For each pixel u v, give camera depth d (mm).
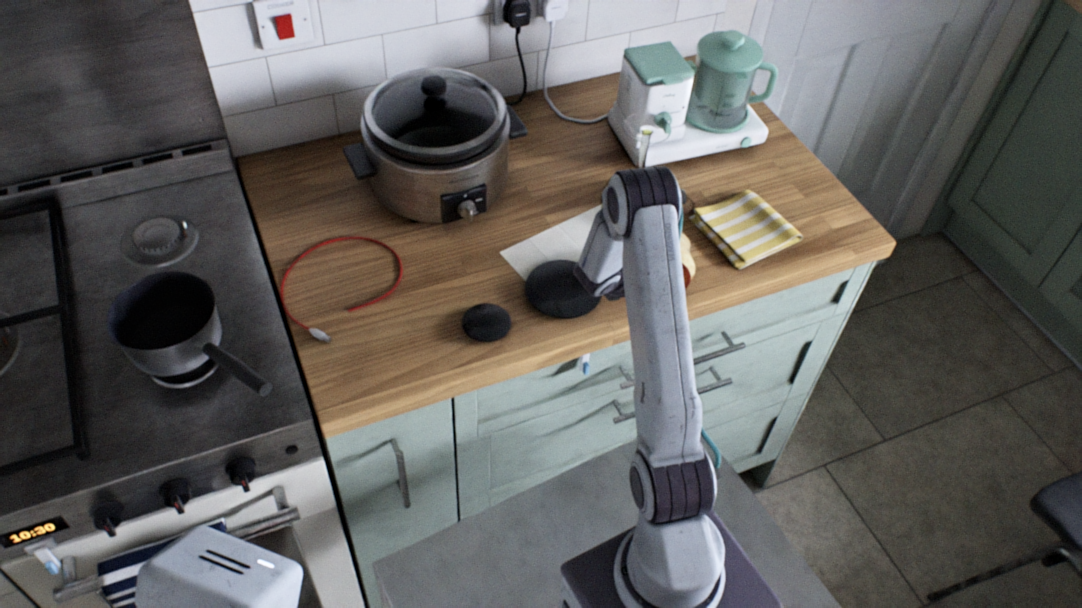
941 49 2226
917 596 2055
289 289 1383
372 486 1440
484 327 1335
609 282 1111
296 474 1316
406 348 1318
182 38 1388
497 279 1417
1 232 1441
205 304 1289
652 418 884
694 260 1465
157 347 1250
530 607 1197
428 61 1598
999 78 2396
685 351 880
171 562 583
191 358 1211
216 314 1236
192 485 1238
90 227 1458
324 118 1596
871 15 2028
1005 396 2442
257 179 1544
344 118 1614
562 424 1549
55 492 1146
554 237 1484
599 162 1616
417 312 1365
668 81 1474
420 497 1532
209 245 1444
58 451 1152
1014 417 2397
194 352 1207
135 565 1211
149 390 1255
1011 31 2263
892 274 2728
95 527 1179
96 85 1386
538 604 1200
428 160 1370
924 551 2128
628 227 878
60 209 1482
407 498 1426
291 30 1433
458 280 1412
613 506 1301
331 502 1415
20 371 1266
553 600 1204
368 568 1649
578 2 1638
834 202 1574
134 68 1391
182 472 1207
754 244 1477
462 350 1321
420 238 1469
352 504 1456
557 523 1279
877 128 2370
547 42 1676
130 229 1455
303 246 1445
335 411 1241
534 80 1730
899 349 2534
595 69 1774
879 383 2451
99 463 1177
